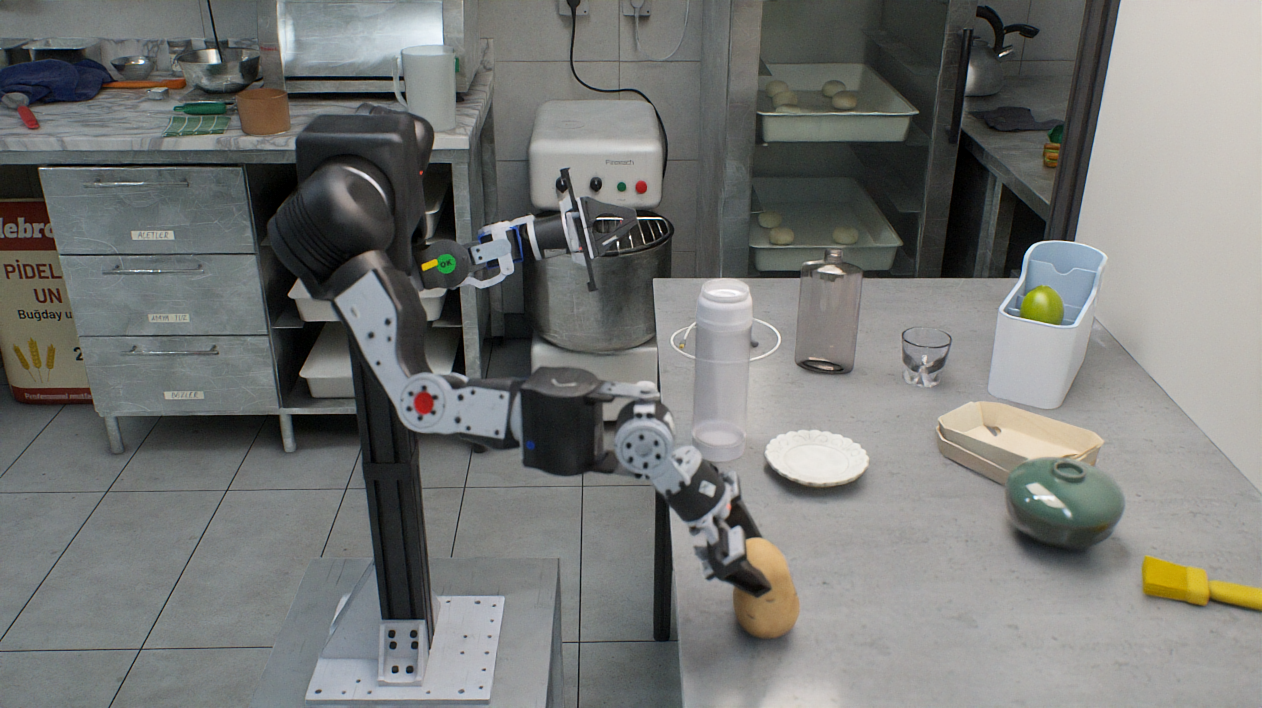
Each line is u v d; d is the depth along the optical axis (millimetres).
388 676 1532
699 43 3264
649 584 2504
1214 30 1493
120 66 3068
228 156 2623
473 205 3115
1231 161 1452
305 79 2858
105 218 2660
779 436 1458
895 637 1142
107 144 2572
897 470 1432
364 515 2744
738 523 1158
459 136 2594
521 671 1569
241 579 2514
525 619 1670
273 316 2849
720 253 2804
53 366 3182
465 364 2888
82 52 3034
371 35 2867
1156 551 1277
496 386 1068
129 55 3201
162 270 2679
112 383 2855
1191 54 1553
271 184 2842
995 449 1387
